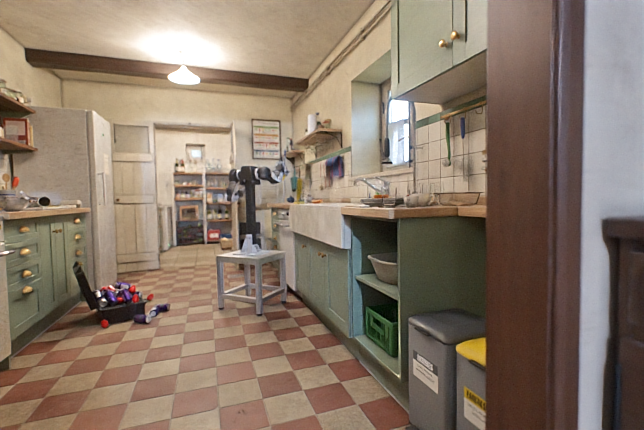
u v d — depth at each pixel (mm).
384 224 1917
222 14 2809
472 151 1728
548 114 633
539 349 666
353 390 1636
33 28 2980
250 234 2911
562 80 617
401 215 1381
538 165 655
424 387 1275
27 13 2743
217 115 4817
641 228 621
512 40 701
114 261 3783
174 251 6257
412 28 1661
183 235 7268
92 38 3180
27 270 2124
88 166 3233
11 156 3057
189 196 7279
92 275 3273
